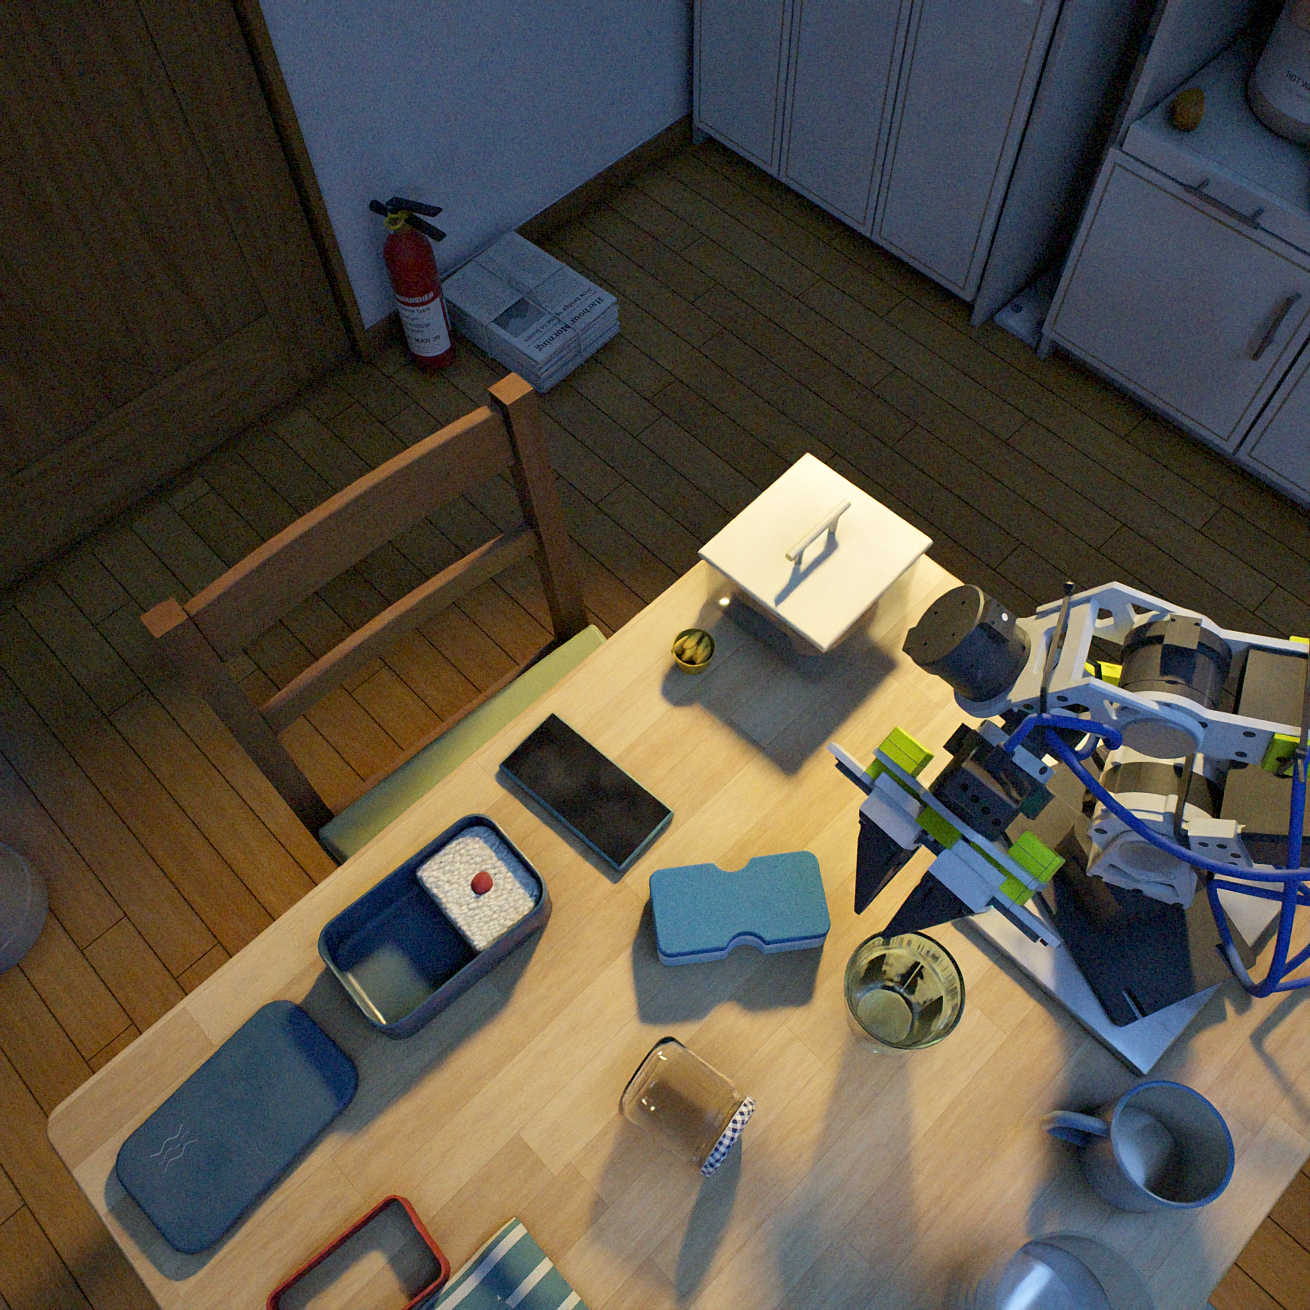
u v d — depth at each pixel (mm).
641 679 1067
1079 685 674
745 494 2030
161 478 2051
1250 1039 903
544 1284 820
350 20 1731
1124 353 1982
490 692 1417
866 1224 848
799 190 2290
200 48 1611
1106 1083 891
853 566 1026
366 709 1849
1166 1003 897
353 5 1719
